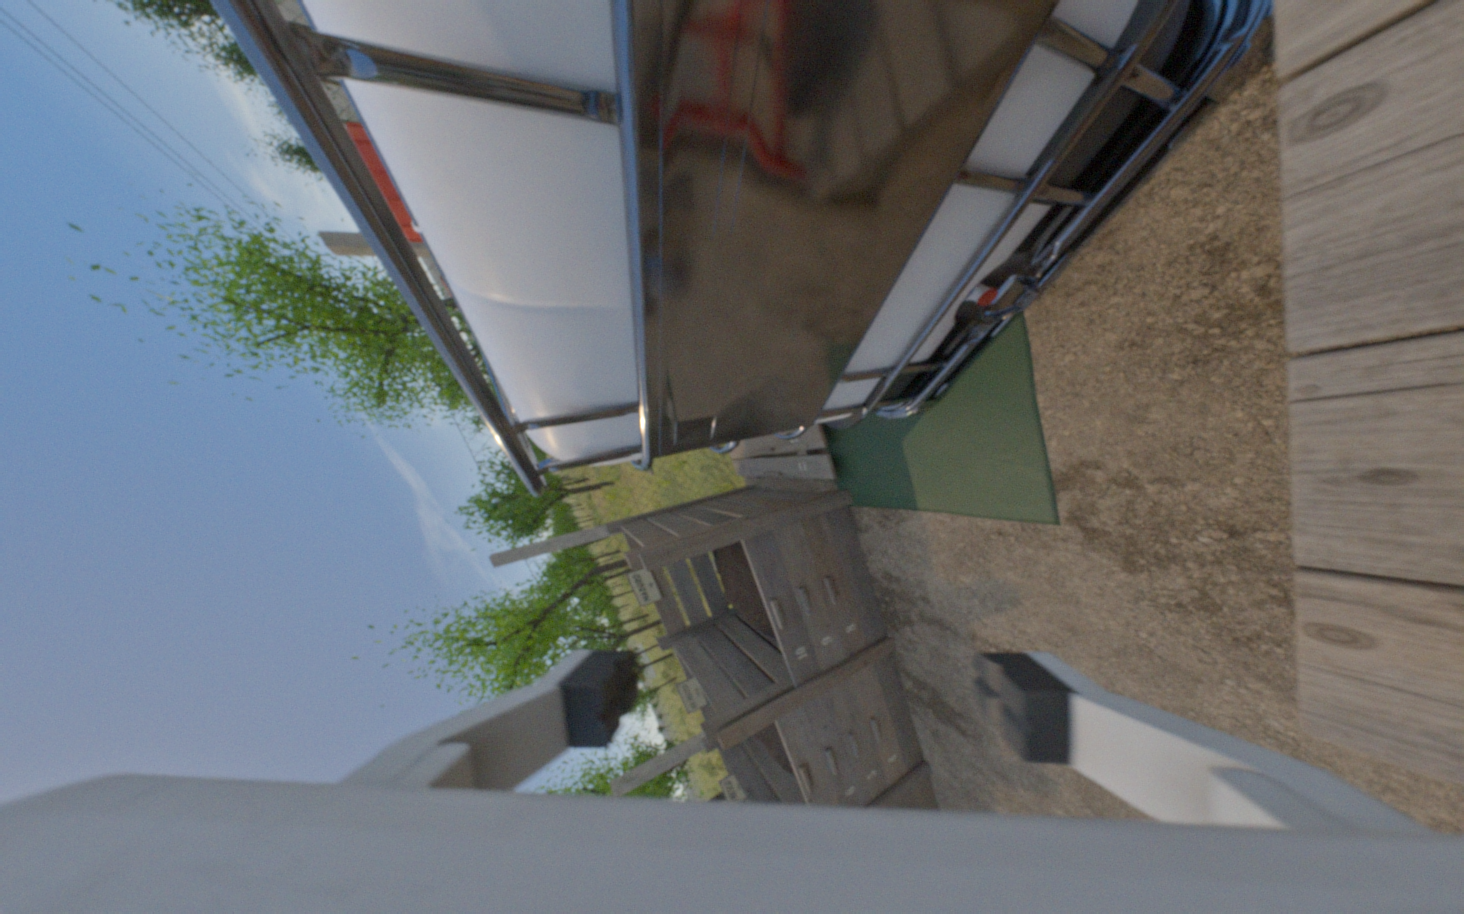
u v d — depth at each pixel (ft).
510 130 1.031
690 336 1.772
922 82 1.245
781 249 1.570
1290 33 0.469
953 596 4.781
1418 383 0.486
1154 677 3.215
